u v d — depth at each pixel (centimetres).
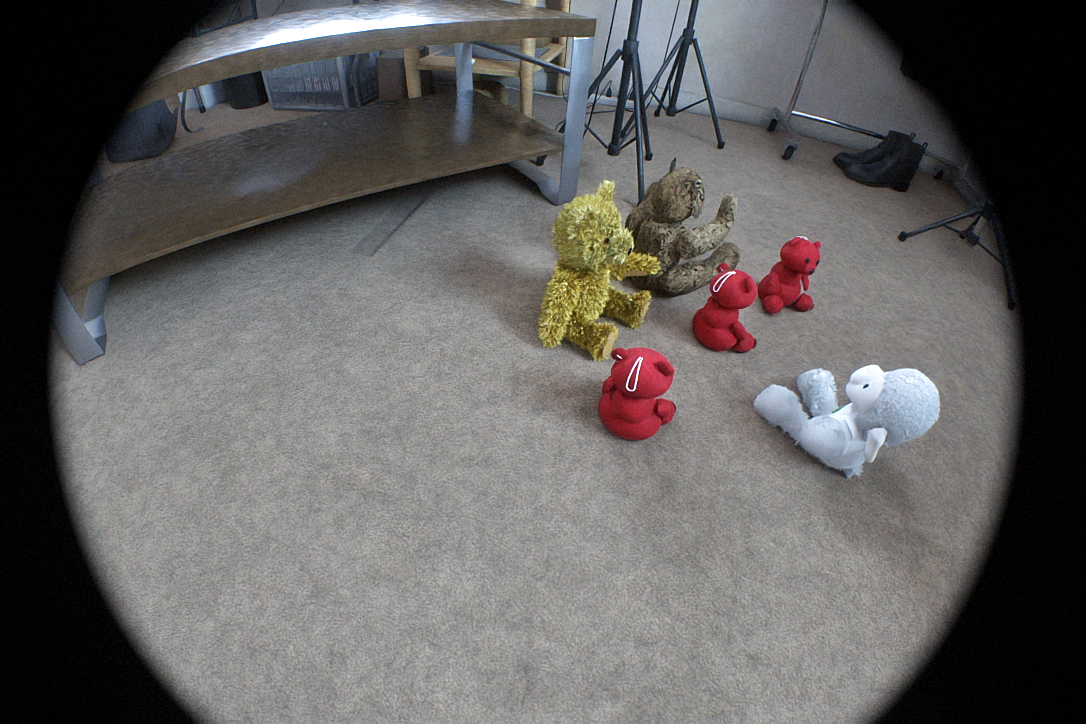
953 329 90.4
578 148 104.8
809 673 44.1
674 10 160.7
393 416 66.0
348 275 89.7
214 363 71.1
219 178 86.0
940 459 65.0
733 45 164.4
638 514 57.3
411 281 89.2
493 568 51.6
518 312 84.3
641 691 43.1
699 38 166.0
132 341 73.6
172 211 76.0
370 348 75.5
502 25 74.9
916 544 54.8
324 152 95.5
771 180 139.5
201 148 99.0
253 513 53.9
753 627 47.8
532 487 59.2
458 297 86.5
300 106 165.1
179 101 192.9
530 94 137.6
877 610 48.7
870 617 48.2
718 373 75.9
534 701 42.2
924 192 153.3
